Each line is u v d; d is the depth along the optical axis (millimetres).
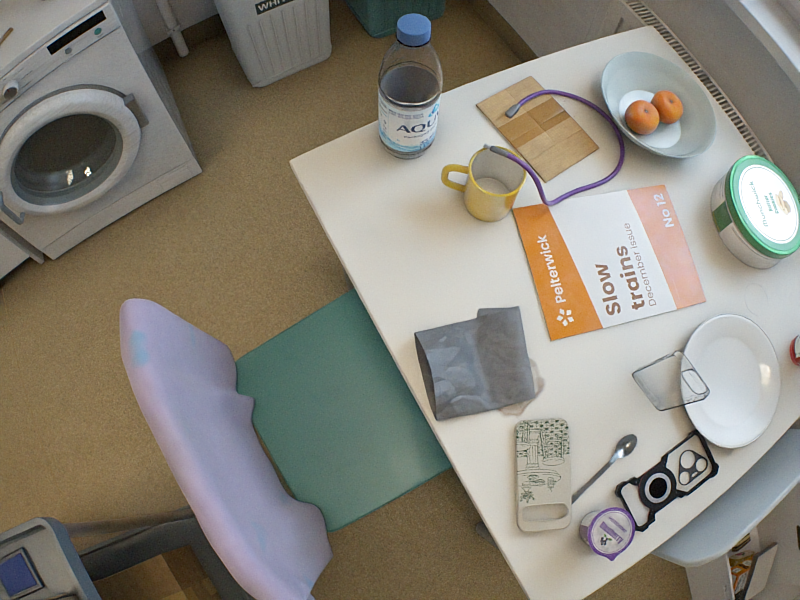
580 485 738
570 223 842
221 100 1765
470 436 756
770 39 768
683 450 750
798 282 830
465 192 817
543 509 728
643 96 918
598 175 872
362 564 1378
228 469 757
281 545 741
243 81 1788
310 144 1715
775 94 883
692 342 775
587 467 745
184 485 646
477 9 1882
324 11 1573
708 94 936
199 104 1761
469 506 1426
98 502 1394
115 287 1577
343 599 1349
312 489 1005
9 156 1029
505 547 713
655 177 875
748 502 708
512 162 791
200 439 724
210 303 1568
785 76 821
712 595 1189
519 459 736
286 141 1718
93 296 1568
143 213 1646
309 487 1006
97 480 1413
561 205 850
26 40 843
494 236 837
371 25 1777
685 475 740
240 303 1570
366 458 1023
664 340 797
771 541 1294
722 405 764
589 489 736
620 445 751
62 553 601
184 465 651
